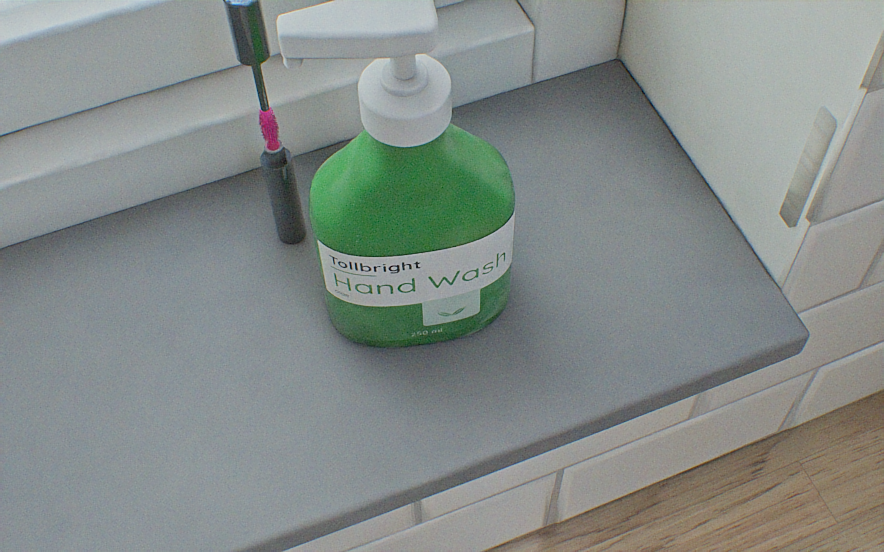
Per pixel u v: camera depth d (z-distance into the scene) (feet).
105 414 1.416
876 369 1.963
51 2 1.453
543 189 1.623
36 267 1.558
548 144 1.675
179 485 1.356
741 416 1.871
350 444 1.385
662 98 1.694
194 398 1.428
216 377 1.446
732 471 2.007
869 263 1.559
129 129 1.549
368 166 1.223
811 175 1.344
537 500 1.807
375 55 1.071
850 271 1.553
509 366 1.448
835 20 1.202
